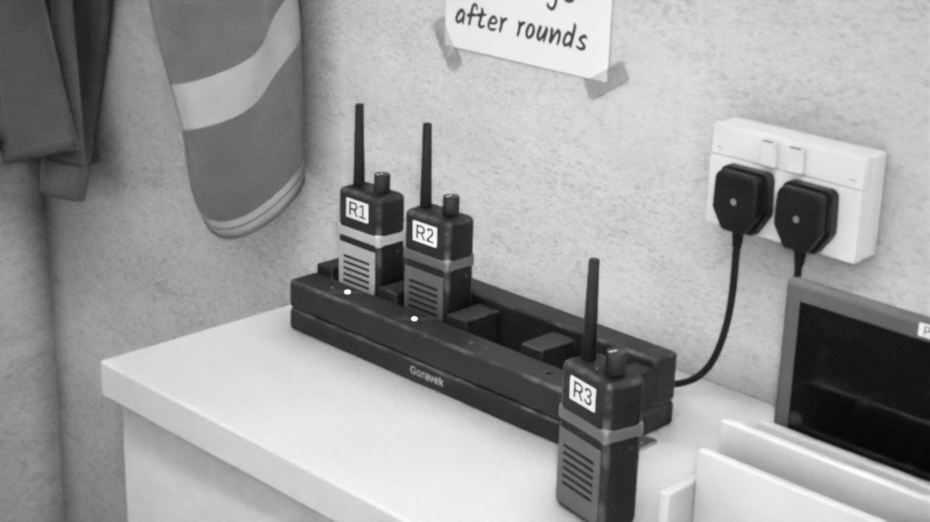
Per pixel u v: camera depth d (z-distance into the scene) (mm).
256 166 1724
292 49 1727
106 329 2201
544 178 1558
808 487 1101
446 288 1441
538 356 1369
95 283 2195
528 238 1591
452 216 1433
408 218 1455
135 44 2005
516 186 1587
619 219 1501
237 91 1665
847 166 1277
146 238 2081
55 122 1965
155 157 2027
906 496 1046
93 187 2147
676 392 1435
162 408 1410
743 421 1381
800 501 1077
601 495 1179
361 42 1705
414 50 1649
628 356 1353
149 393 1420
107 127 2091
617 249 1511
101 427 2267
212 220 1758
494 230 1622
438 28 1618
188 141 1691
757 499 1103
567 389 1192
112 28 2034
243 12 1639
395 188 1716
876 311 1098
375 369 1466
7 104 1935
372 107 1714
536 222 1578
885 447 1116
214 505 1421
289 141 1752
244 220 1752
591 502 1187
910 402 1094
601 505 1182
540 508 1224
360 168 1511
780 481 1088
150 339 2126
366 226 1499
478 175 1622
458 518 1205
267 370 1457
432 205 1466
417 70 1653
